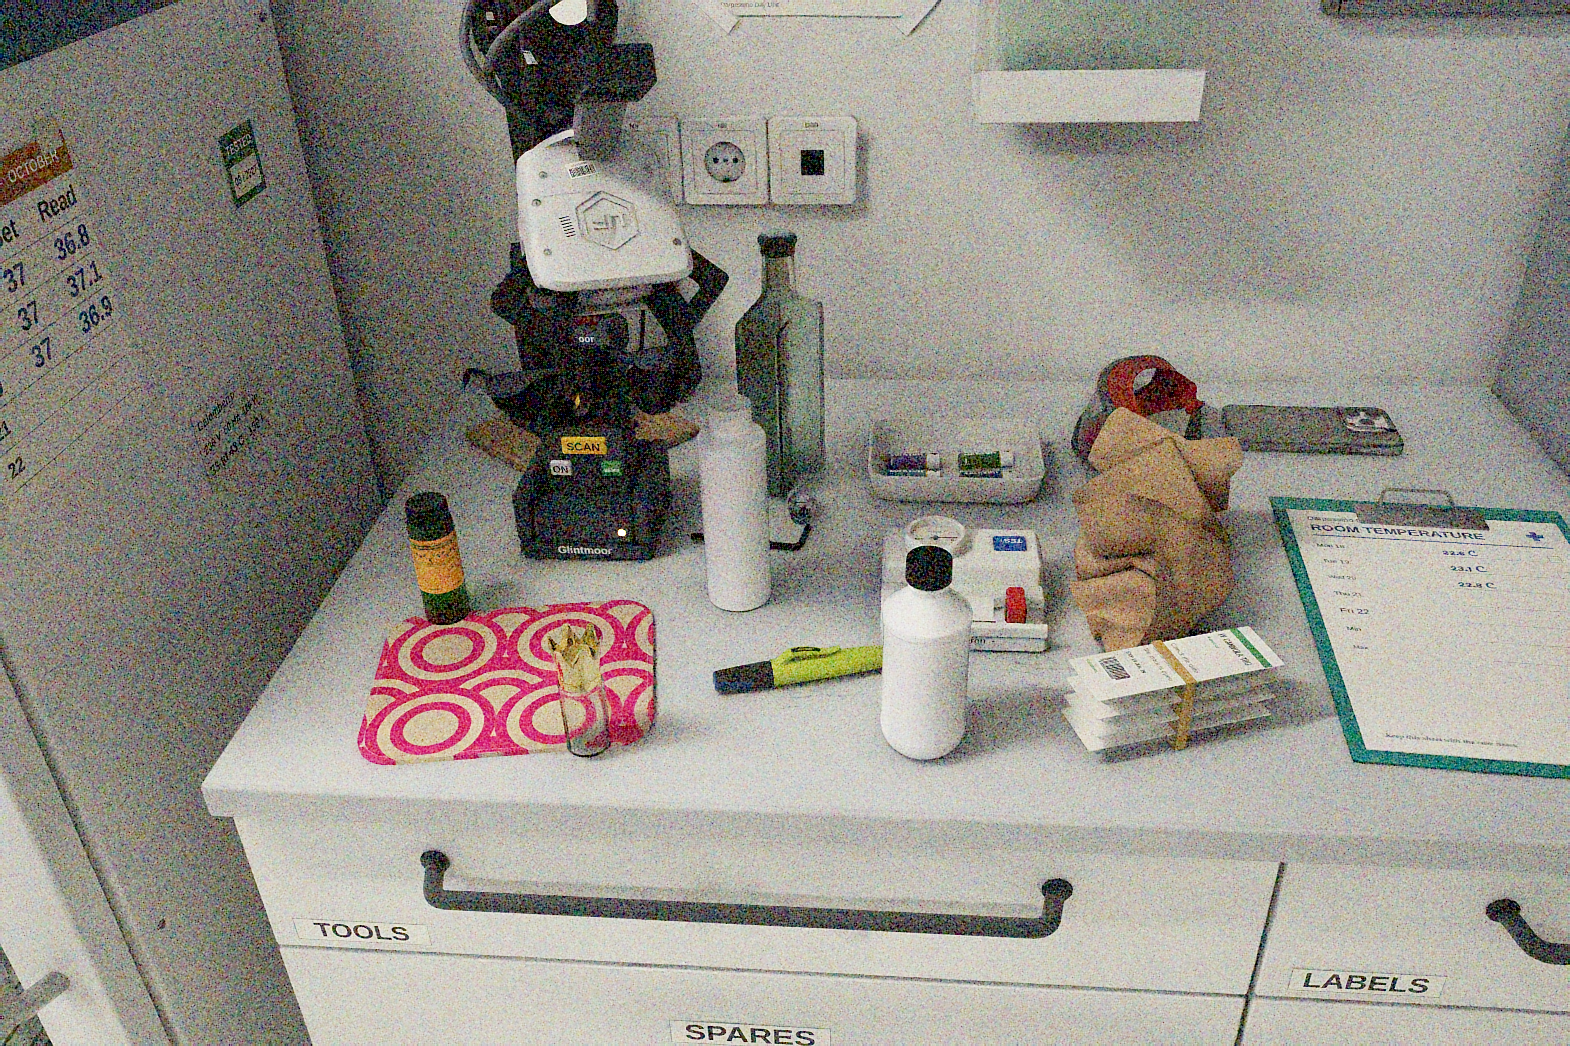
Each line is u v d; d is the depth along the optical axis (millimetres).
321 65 1220
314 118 1248
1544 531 1034
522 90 837
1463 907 821
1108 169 1209
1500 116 1154
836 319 1312
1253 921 844
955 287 1283
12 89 807
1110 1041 920
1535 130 1157
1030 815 790
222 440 1066
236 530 1094
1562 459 1121
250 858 895
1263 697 835
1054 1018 912
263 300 1132
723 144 1227
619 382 804
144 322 954
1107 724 817
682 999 936
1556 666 890
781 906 830
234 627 1094
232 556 1088
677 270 802
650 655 930
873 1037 941
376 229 1303
